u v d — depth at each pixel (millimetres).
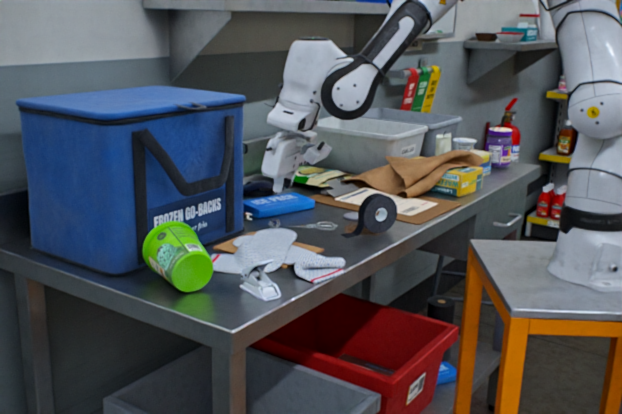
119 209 1191
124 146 1172
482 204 1830
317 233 1488
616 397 1640
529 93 4010
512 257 1462
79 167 1203
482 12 3212
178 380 1755
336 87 1293
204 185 1291
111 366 1695
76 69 1457
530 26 3429
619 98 1177
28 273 1298
